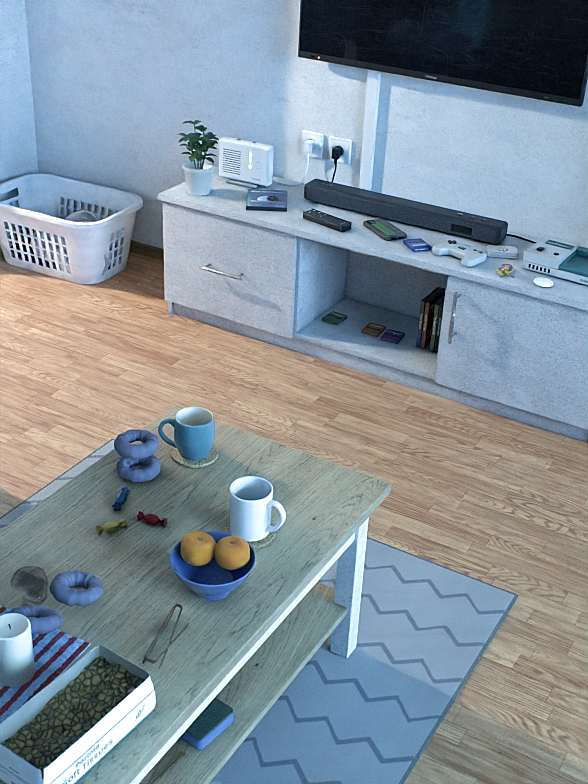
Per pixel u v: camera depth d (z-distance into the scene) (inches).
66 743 59.41
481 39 124.15
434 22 126.19
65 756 57.11
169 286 147.23
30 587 72.61
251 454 88.13
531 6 119.68
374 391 133.79
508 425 128.02
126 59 154.54
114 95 158.42
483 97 129.50
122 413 126.58
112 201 163.66
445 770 82.63
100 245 154.48
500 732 86.20
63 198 172.58
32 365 135.80
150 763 64.97
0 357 137.27
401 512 111.74
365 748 83.91
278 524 76.73
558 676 91.96
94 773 59.40
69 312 149.53
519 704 88.94
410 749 84.02
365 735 85.06
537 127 127.63
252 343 143.73
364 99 137.76
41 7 158.55
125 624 69.90
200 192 140.53
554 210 130.87
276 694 80.89
